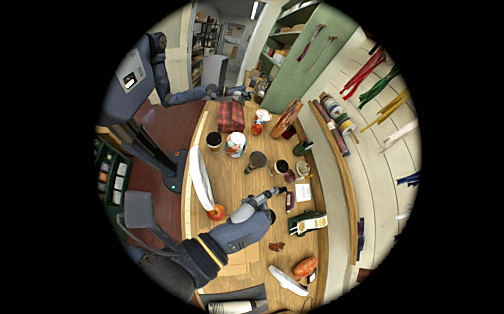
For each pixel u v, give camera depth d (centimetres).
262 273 22.5
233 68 314.7
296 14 24.2
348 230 25.7
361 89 23.5
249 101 80.3
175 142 112.9
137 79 9.3
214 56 125.1
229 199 35.4
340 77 32.9
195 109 151.9
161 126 110.7
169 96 34.1
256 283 18.7
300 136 69.2
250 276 20.5
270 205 40.3
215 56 126.4
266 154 52.5
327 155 48.2
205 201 18.4
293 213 42.1
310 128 62.0
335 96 39.1
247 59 112.4
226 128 45.2
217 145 34.4
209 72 142.3
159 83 23.7
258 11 84.5
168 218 68.9
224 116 44.8
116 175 37.3
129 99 9.5
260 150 52.2
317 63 40.2
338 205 36.0
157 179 81.7
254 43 88.6
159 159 49.3
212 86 36.8
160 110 119.4
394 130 12.4
